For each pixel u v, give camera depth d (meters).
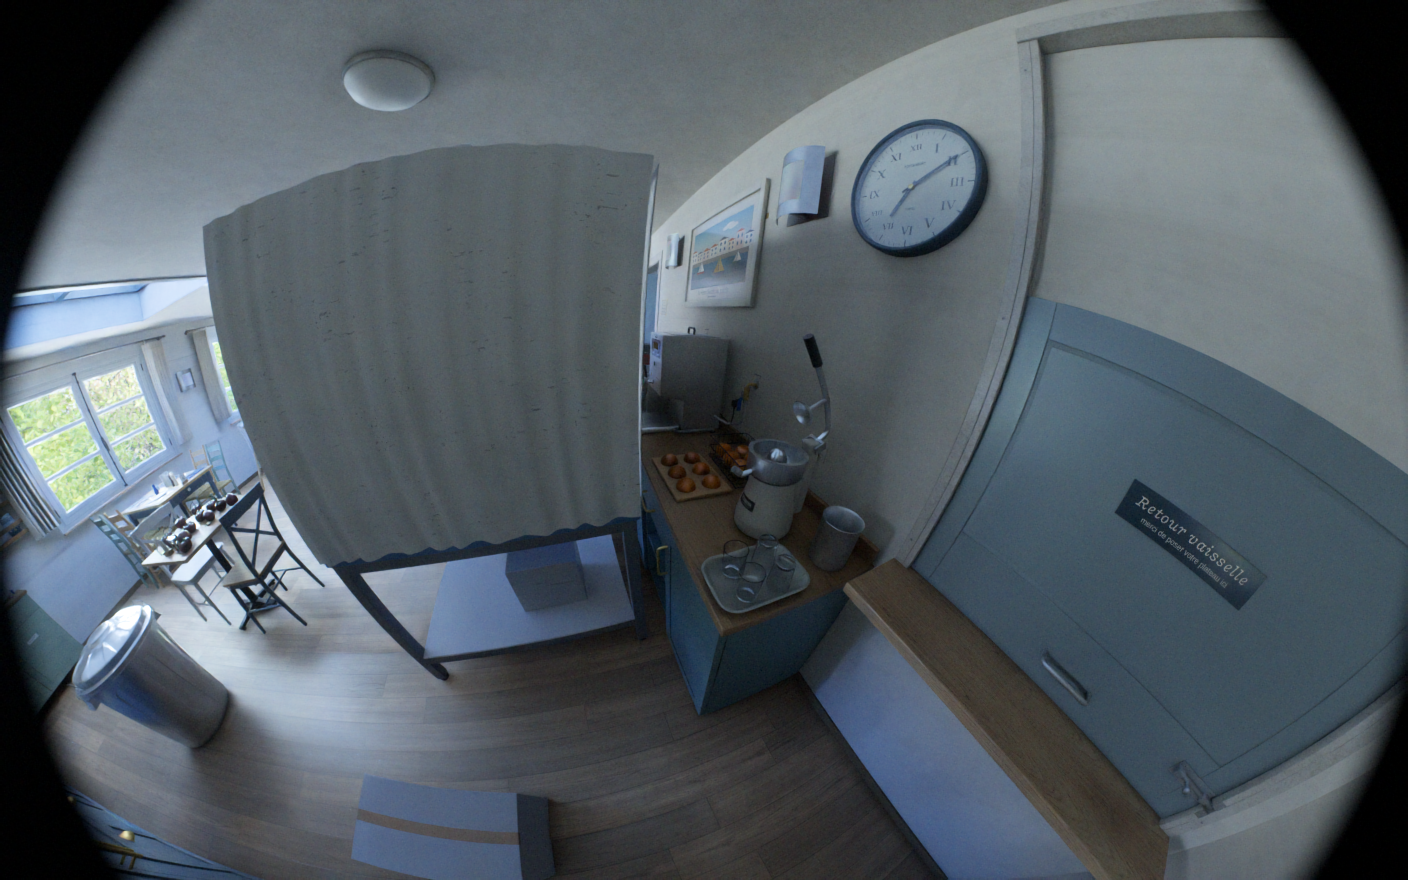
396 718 0.634
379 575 1.210
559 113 0.629
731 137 0.894
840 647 0.961
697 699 0.947
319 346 0.278
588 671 1.149
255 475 1.332
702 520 0.906
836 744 0.937
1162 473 0.162
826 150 0.636
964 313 0.474
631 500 0.871
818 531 0.761
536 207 0.401
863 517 0.842
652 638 1.366
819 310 0.878
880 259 0.626
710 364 1.396
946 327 0.522
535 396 0.609
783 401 1.141
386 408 0.424
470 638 0.938
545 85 0.447
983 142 0.265
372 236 0.253
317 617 0.768
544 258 0.463
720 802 0.730
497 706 0.885
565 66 0.380
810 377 0.979
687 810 0.693
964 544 0.529
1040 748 0.221
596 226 0.477
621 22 0.246
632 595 1.135
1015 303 0.342
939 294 0.514
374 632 0.908
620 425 0.745
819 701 1.078
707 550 0.793
